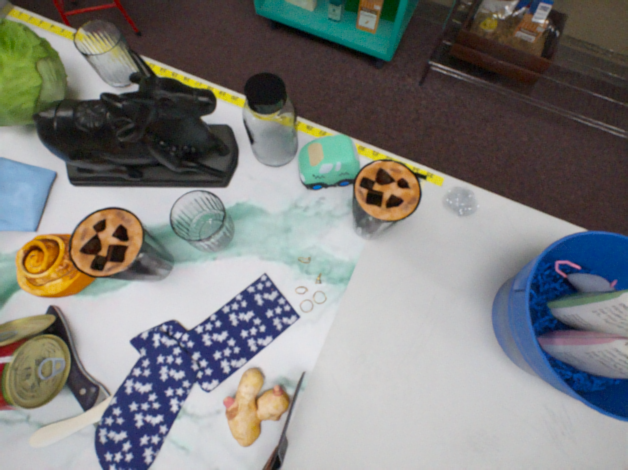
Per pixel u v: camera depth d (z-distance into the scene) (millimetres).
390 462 449
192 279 516
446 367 487
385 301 514
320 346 490
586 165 1620
